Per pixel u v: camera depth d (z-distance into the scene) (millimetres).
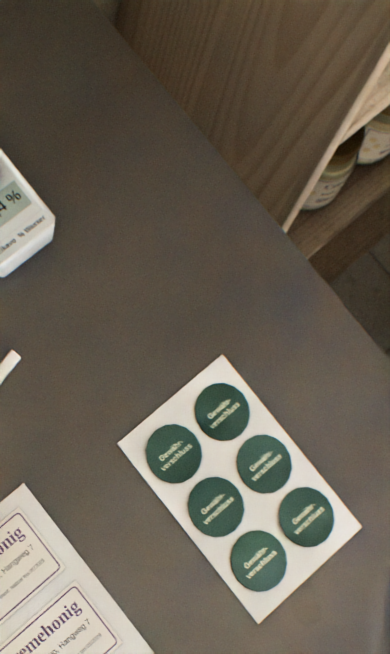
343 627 642
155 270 680
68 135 695
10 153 688
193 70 895
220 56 850
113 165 694
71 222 682
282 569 643
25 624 622
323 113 786
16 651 618
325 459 664
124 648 625
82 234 681
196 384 665
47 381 658
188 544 644
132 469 651
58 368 660
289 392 671
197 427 659
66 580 630
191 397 663
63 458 648
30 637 620
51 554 632
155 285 678
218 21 824
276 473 656
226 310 679
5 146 689
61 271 674
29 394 655
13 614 623
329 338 682
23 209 652
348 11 700
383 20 679
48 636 621
